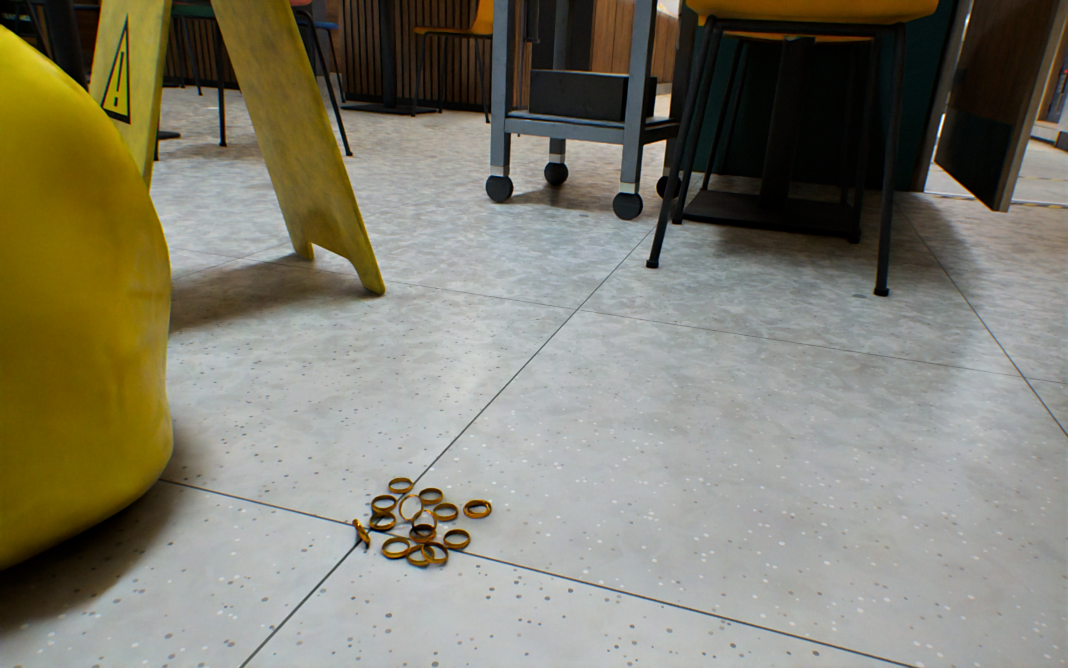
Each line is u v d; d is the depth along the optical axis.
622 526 0.604
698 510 0.632
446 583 0.528
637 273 1.333
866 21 1.375
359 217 1.067
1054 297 1.341
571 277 1.284
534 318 1.071
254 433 0.712
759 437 0.765
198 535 0.564
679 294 1.226
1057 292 1.374
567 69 2.084
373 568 0.538
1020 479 0.717
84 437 0.493
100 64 1.001
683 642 0.488
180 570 0.526
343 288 1.150
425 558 0.542
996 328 1.153
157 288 0.596
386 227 1.556
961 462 0.741
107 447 0.511
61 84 0.491
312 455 0.680
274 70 1.039
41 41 2.632
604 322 1.072
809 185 2.502
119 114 0.937
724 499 0.651
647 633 0.493
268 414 0.750
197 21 5.050
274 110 1.102
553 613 0.505
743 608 0.522
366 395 0.803
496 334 1.000
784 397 0.862
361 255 1.111
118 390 0.513
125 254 0.539
